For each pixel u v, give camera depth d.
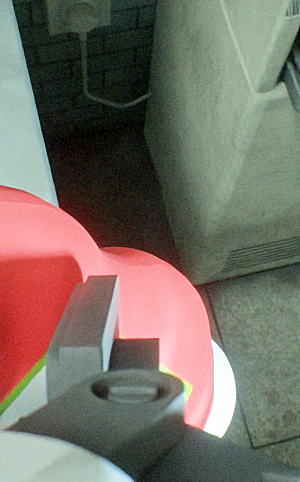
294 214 0.994
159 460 0.077
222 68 0.745
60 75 1.140
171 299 0.171
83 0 0.930
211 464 0.076
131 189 1.297
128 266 0.167
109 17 0.976
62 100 1.209
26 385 0.123
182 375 0.176
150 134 1.245
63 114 1.250
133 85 1.220
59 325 0.102
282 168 0.831
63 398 0.080
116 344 0.114
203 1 0.761
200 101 0.862
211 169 0.879
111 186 1.297
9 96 0.380
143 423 0.074
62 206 1.278
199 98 0.863
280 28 0.576
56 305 0.125
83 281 0.133
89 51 1.101
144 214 1.281
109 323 0.104
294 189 0.904
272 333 1.214
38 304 0.122
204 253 1.064
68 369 0.089
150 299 0.166
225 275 1.198
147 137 1.281
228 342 1.205
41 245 0.125
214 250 1.056
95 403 0.079
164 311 0.169
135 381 0.086
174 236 1.226
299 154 0.805
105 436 0.071
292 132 0.748
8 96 0.380
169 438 0.079
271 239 1.075
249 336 1.210
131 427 0.073
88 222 1.269
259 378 1.186
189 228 1.087
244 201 0.899
